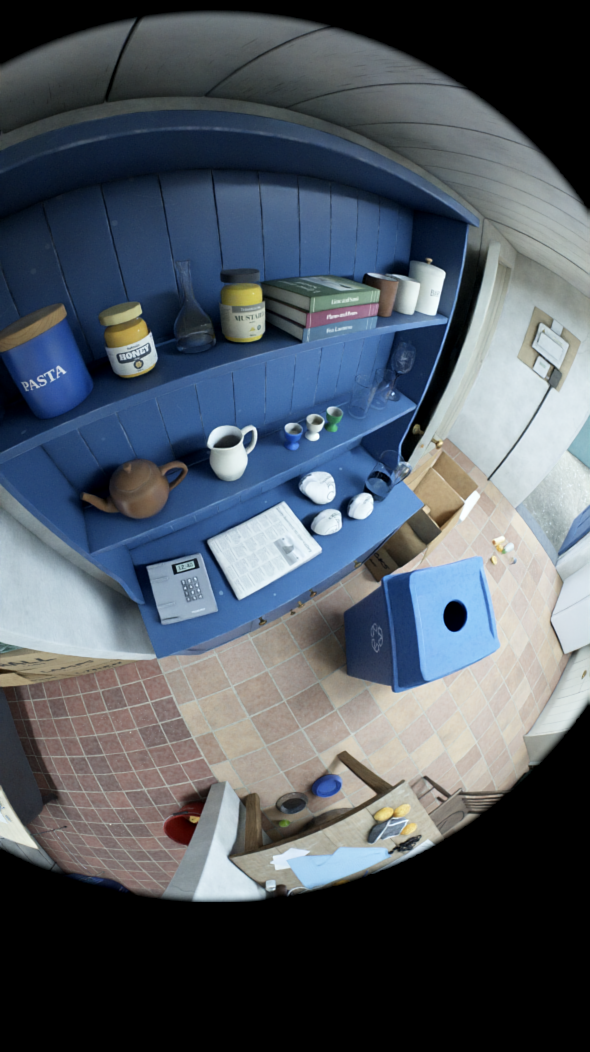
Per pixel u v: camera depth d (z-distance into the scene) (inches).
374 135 8.83
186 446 28.42
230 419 28.42
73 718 40.11
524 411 49.23
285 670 48.27
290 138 5.76
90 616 31.98
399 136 7.19
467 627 22.94
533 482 50.01
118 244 13.21
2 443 12.89
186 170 10.83
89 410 13.62
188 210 13.12
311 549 34.21
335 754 30.49
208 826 12.48
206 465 28.01
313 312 14.55
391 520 35.69
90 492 26.91
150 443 26.06
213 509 39.45
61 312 11.18
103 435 23.04
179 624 30.01
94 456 24.13
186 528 39.53
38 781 22.04
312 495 38.34
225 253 16.33
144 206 11.95
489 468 70.09
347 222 16.74
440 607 26.68
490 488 68.37
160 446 26.88
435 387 49.43
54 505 19.19
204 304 18.74
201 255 15.87
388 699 37.17
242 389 26.27
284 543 35.40
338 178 11.91
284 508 39.11
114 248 13.52
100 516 24.98
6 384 15.87
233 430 24.73
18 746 25.97
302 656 49.95
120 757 33.61
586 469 52.46
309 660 48.98
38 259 11.53
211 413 26.76
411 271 19.62
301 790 24.67
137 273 15.16
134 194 11.09
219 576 34.05
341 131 9.57
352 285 16.12
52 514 18.17
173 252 15.03
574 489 50.85
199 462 28.34
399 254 20.71
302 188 13.62
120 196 10.86
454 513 46.84
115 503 21.88
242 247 16.37
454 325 36.26
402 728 30.13
